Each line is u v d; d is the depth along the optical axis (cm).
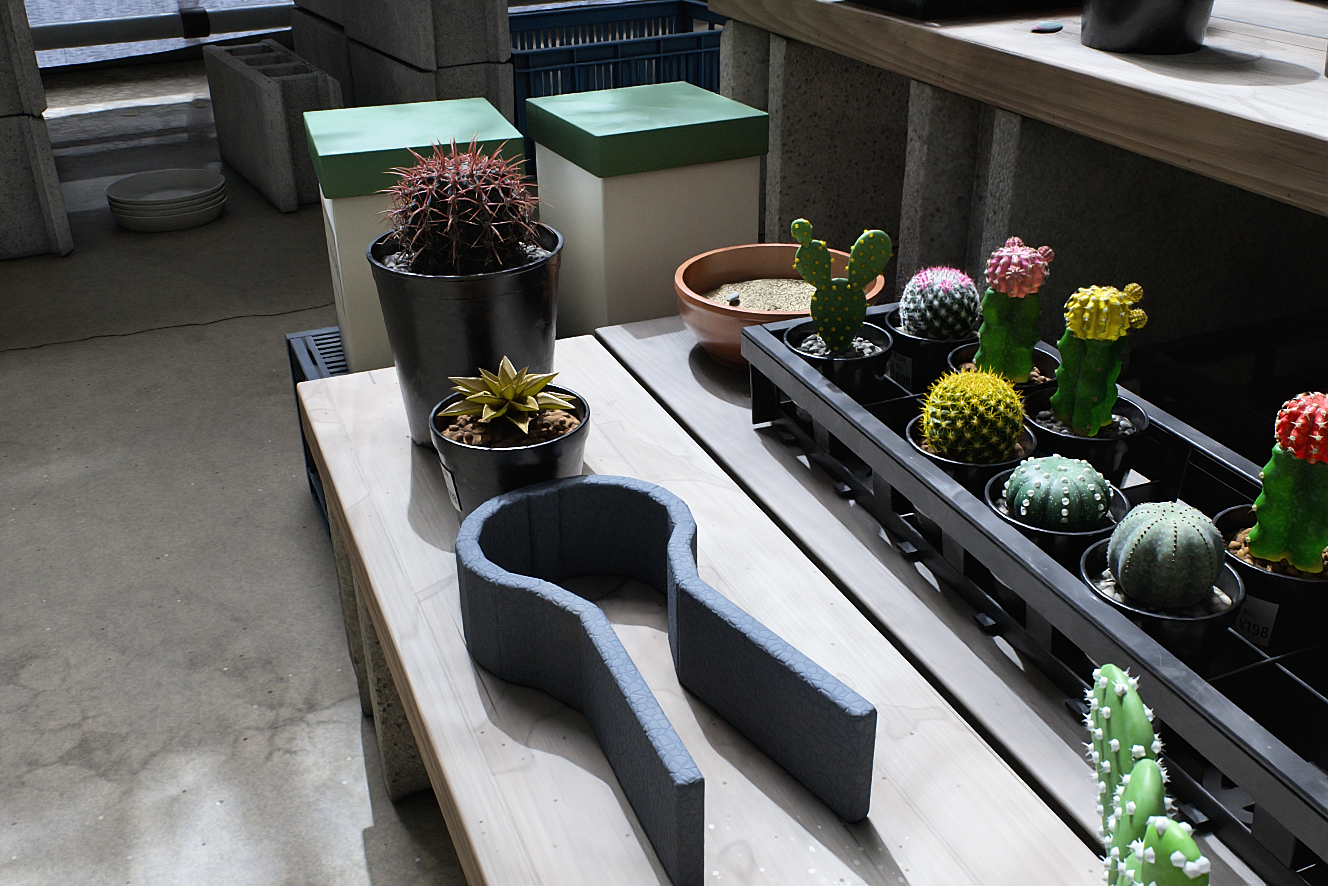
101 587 99.3
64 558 103.2
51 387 133.5
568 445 57.2
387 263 68.7
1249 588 49.0
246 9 245.8
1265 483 48.7
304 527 107.2
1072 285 81.3
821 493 65.7
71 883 72.0
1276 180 57.6
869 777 43.8
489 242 64.4
